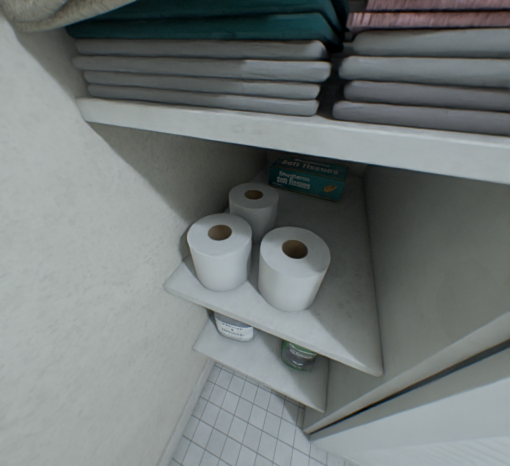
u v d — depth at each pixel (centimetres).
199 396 72.0
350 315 33.6
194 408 69.8
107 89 17.3
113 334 29.3
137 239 29.2
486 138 10.7
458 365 40.2
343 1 13.7
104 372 29.5
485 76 9.9
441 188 25.5
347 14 17.8
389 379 26.0
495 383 16.1
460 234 20.4
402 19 9.8
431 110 11.4
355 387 35.3
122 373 33.1
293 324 32.2
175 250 38.7
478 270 17.3
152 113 16.1
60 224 19.7
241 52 12.8
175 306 43.7
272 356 56.5
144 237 30.4
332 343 30.2
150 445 48.5
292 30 10.9
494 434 20.8
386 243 37.9
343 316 33.4
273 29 11.2
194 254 32.1
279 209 57.0
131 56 15.3
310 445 63.7
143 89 16.4
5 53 14.0
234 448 62.9
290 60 12.5
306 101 13.3
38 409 22.0
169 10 12.6
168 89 16.1
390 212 39.9
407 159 11.8
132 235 28.2
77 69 18.0
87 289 23.9
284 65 12.3
